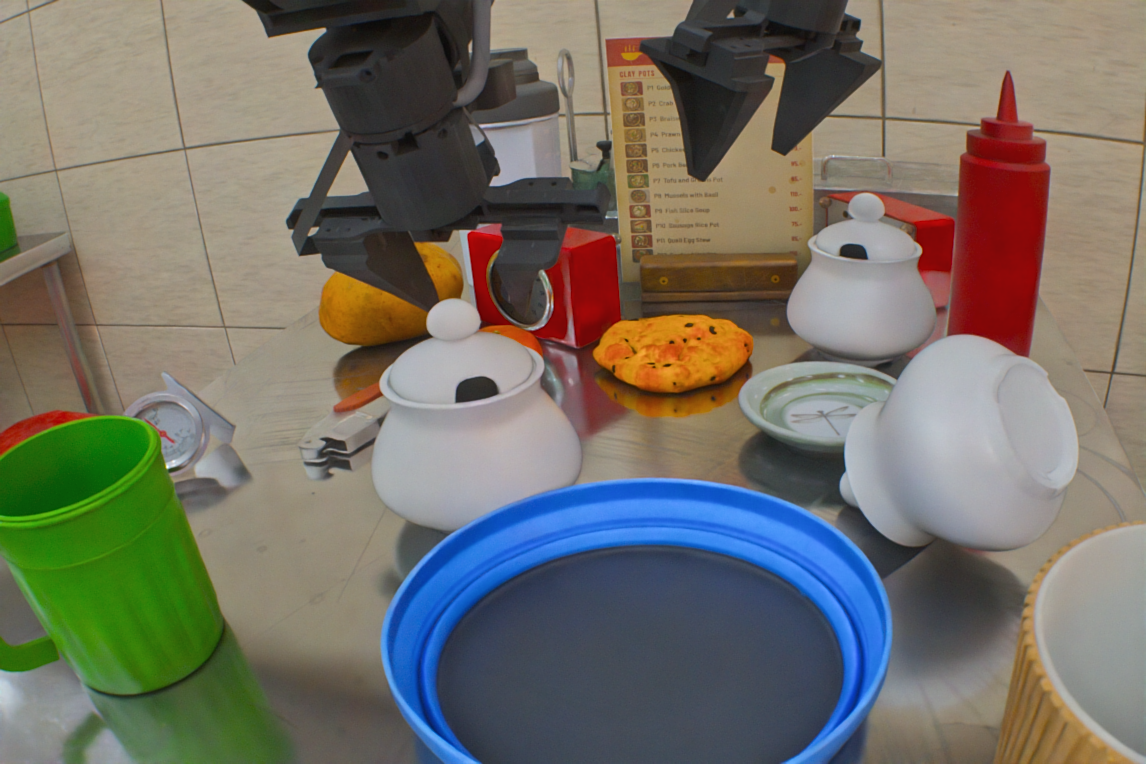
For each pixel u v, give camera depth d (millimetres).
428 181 386
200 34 1005
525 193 419
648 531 378
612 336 556
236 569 388
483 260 619
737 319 622
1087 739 138
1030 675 160
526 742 281
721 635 322
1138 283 834
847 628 308
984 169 420
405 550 396
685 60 365
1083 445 426
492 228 620
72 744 281
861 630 307
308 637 342
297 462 479
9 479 305
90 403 1351
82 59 1073
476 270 629
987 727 265
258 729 294
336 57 335
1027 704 163
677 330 550
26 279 1341
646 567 368
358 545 402
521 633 334
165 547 302
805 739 271
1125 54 712
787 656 309
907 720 275
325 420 501
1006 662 293
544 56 912
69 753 276
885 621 281
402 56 330
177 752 281
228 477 468
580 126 946
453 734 281
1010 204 421
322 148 1049
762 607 336
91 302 1314
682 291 660
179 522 316
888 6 776
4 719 290
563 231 428
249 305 1214
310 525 420
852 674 285
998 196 422
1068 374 505
